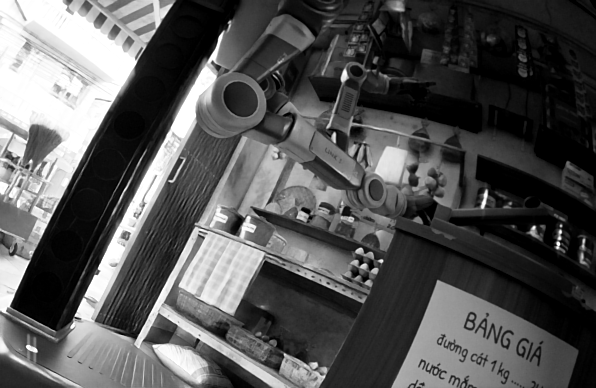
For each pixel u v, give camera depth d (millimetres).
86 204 672
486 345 399
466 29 1036
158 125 646
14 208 2790
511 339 368
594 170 682
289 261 1527
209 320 1823
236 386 2157
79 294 754
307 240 2056
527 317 351
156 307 2008
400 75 1551
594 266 773
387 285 540
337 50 1857
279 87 886
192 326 1816
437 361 454
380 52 1700
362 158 1577
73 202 673
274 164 2326
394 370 503
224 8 614
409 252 521
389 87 739
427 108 1523
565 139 775
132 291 2259
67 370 600
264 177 2362
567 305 292
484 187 1240
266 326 2043
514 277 375
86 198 671
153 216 2107
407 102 1605
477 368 403
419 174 1614
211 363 1964
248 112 471
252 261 1595
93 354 750
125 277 2189
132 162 658
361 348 551
